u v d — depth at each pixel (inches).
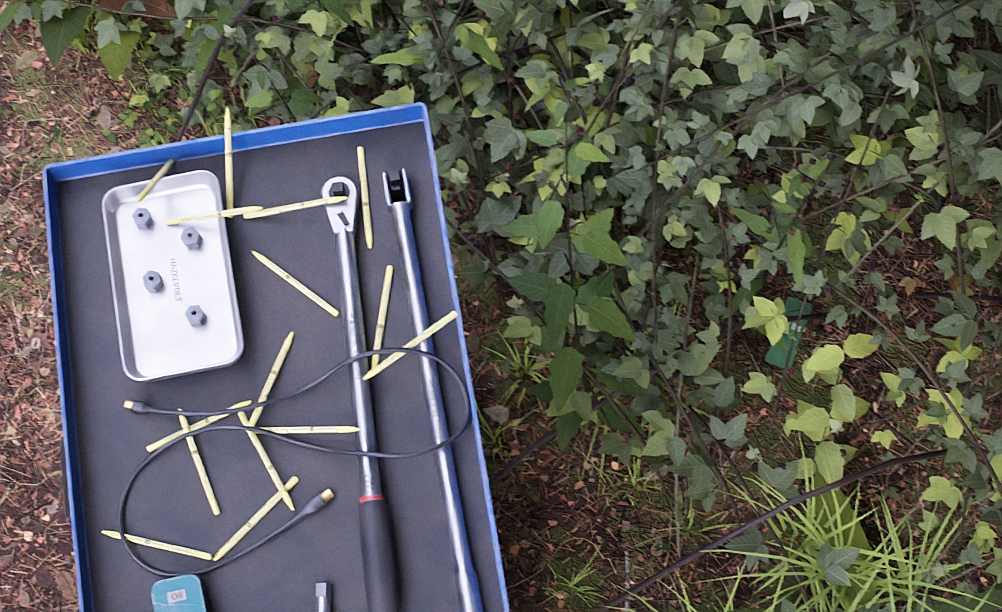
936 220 85.86
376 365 75.03
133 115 116.69
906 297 108.99
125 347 74.53
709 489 100.39
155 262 76.45
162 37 116.14
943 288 109.15
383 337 75.60
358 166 78.25
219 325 75.45
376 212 77.51
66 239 77.35
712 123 89.83
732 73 100.27
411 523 72.92
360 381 73.86
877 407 106.70
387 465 73.75
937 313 108.62
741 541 96.76
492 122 99.87
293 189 77.94
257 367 75.25
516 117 99.76
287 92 109.69
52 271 75.18
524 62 100.54
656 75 95.93
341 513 73.10
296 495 73.38
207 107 114.31
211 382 75.06
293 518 72.69
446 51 99.67
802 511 104.67
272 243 77.11
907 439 106.00
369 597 70.78
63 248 77.21
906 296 109.02
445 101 104.49
